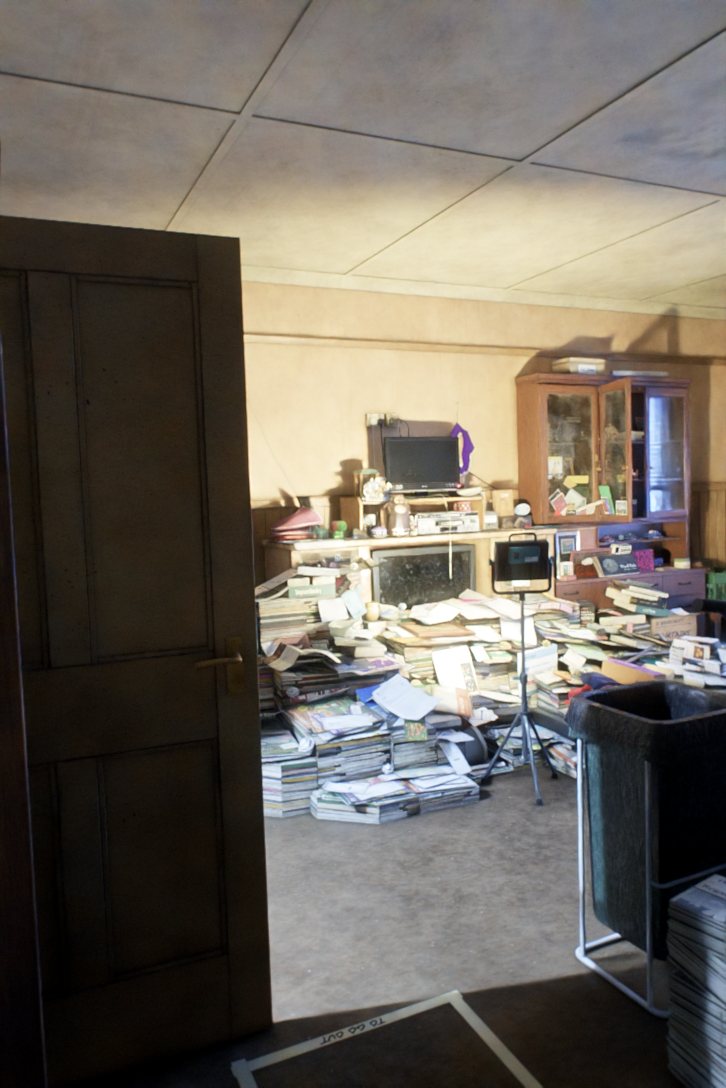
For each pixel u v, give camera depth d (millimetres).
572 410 5869
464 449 5505
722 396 6536
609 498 5511
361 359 5181
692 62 2607
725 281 5534
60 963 1910
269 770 3500
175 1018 2012
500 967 2361
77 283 1851
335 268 4896
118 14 2248
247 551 2025
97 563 1898
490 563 3649
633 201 3888
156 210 3802
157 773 1977
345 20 2311
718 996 1760
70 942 1906
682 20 2366
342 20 2311
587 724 2255
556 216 4071
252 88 2683
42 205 3690
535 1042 2040
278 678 3981
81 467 1867
